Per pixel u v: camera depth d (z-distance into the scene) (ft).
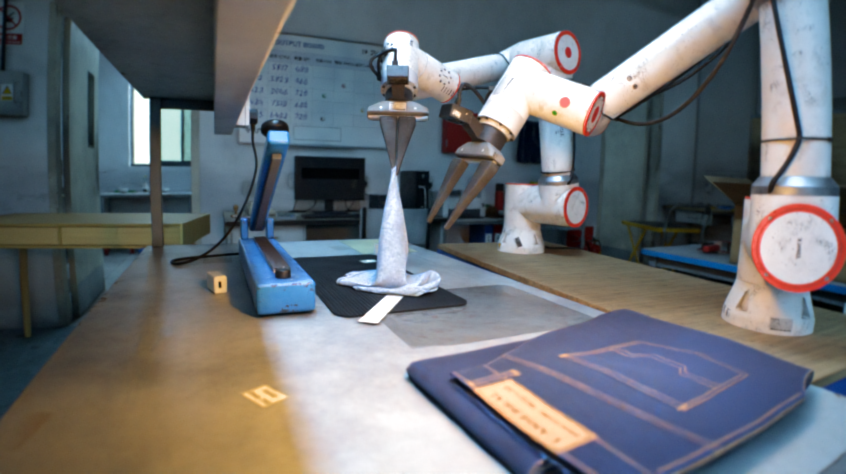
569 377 1.385
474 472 1.083
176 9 1.811
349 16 10.874
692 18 2.336
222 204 10.213
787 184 1.761
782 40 1.666
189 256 3.669
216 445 1.146
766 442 1.159
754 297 2.227
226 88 1.930
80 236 6.662
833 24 11.971
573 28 13.734
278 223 8.508
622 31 14.614
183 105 4.175
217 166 10.070
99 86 18.620
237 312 2.310
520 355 1.580
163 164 20.497
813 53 1.676
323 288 2.827
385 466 1.100
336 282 2.916
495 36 12.617
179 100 4.154
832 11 11.944
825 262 1.682
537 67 2.575
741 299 2.304
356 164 10.406
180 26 2.038
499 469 1.096
